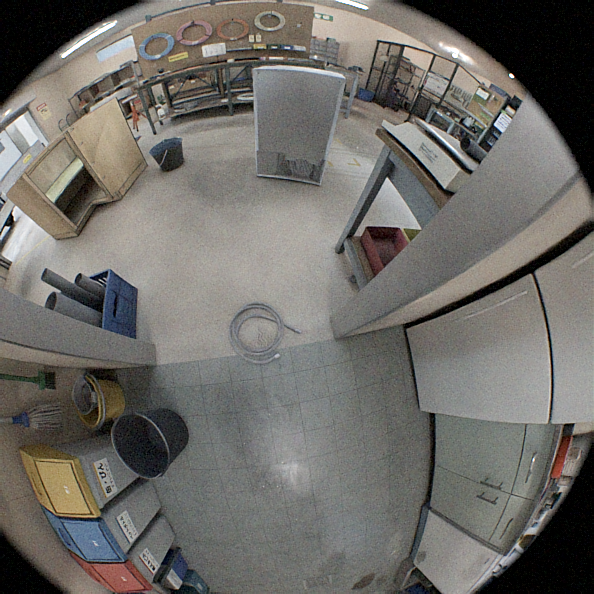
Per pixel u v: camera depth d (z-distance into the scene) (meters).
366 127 1.725
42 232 1.249
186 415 0.855
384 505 0.700
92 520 0.248
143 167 1.337
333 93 0.531
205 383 0.900
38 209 0.682
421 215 0.450
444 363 0.654
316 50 1.378
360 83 2.200
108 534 0.251
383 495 0.723
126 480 0.554
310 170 1.151
